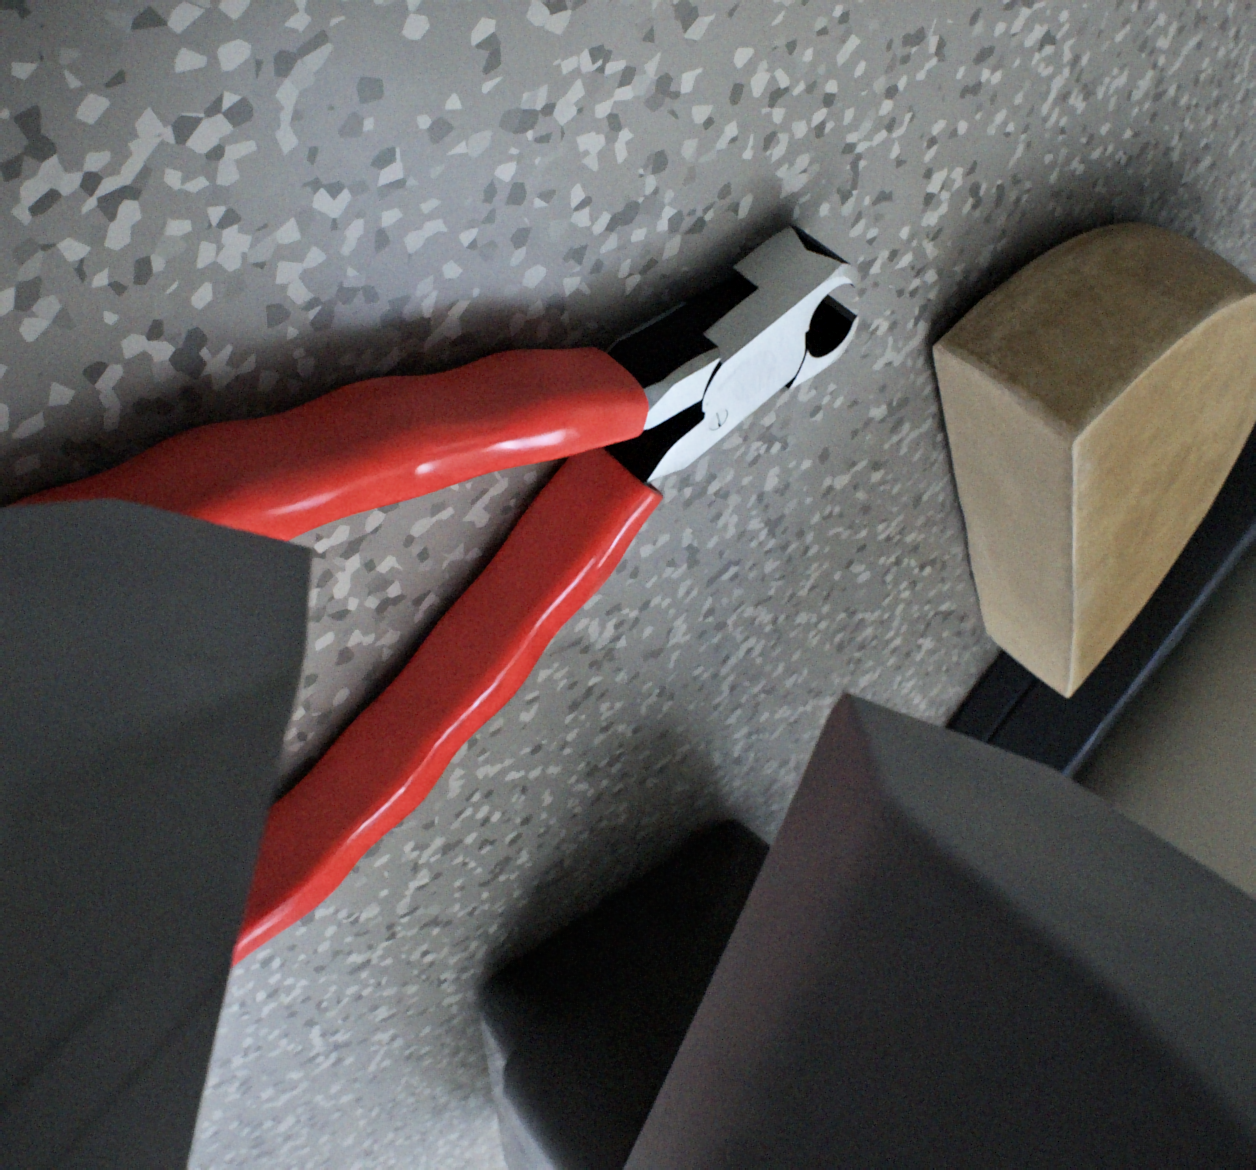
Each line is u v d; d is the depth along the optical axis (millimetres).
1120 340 201
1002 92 181
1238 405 254
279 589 61
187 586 57
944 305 209
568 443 144
